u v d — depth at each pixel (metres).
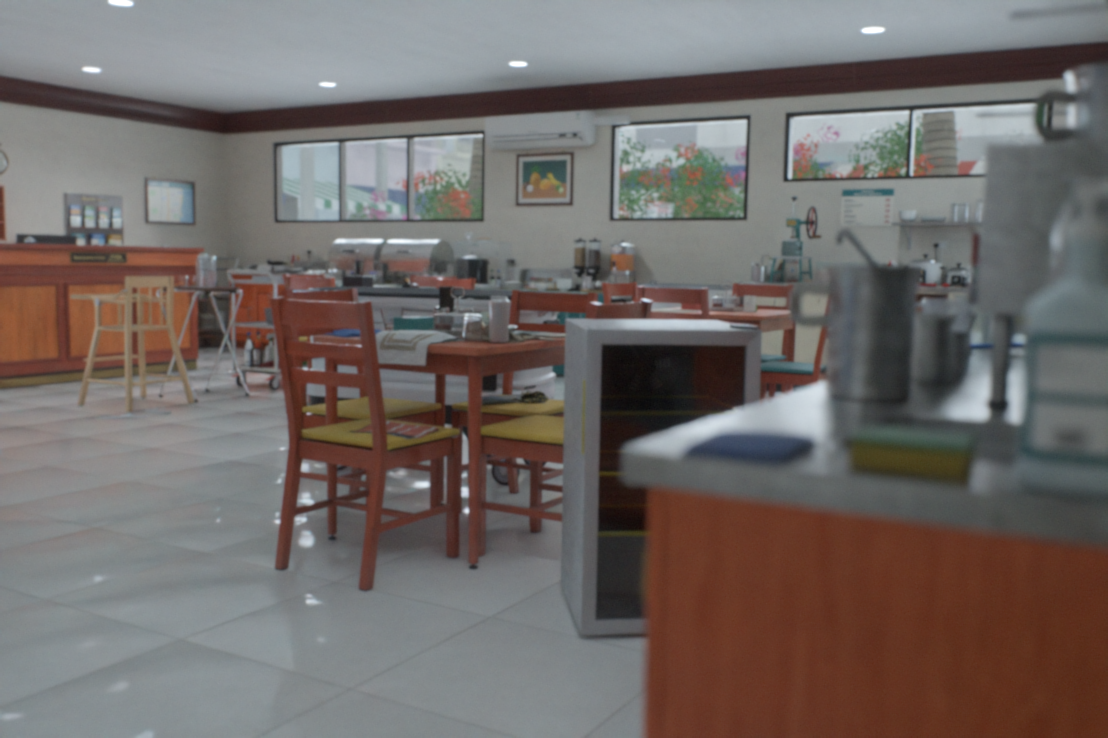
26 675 2.540
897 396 1.430
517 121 9.775
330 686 2.505
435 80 9.507
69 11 7.016
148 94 10.635
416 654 2.716
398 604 3.105
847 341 1.435
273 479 4.804
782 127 8.724
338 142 11.226
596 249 9.712
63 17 7.199
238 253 12.104
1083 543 0.831
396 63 8.704
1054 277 1.073
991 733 0.879
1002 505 0.860
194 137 11.672
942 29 7.118
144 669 2.589
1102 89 1.300
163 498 4.396
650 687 1.044
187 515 4.117
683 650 1.020
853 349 1.430
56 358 8.096
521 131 9.762
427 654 2.717
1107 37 7.280
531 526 3.939
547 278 9.381
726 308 6.048
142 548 3.648
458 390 4.701
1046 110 1.338
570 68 8.799
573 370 3.004
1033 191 1.322
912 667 0.908
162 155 11.319
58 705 2.375
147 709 2.362
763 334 8.335
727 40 7.586
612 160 9.575
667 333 2.773
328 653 2.713
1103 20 6.783
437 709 2.387
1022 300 1.339
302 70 9.107
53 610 3.003
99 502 4.307
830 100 8.504
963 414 1.310
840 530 0.931
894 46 7.697
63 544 3.681
